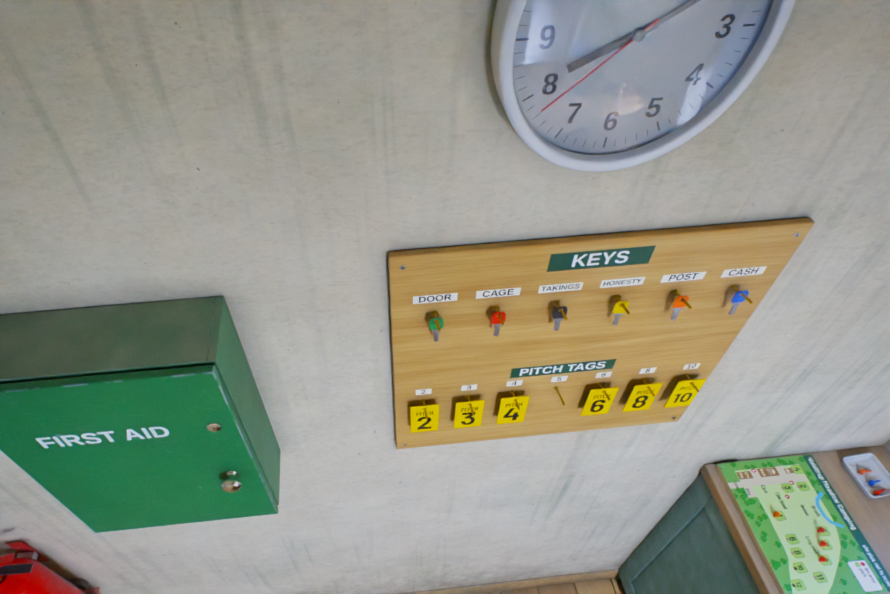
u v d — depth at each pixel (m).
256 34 0.572
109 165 0.665
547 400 1.134
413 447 1.226
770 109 0.698
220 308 0.826
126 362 0.765
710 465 1.483
